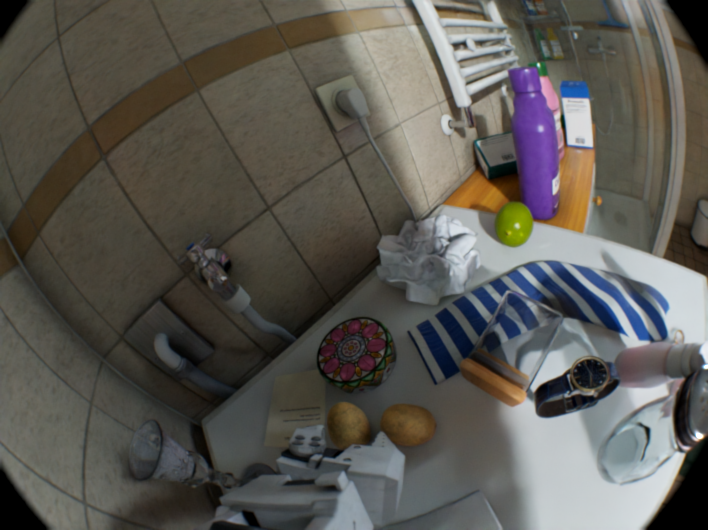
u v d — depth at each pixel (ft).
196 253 0.799
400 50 1.315
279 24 0.890
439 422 0.634
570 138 1.608
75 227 0.636
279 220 1.207
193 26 0.672
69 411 0.374
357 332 0.907
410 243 1.327
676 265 0.391
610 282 0.581
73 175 0.579
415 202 1.714
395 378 0.829
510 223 0.911
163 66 0.681
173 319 0.962
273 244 1.218
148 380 0.952
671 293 0.363
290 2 0.860
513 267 0.944
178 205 0.915
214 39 0.757
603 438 0.293
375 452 0.368
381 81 1.308
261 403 0.958
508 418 0.535
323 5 0.954
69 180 0.571
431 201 1.812
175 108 0.785
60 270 0.608
